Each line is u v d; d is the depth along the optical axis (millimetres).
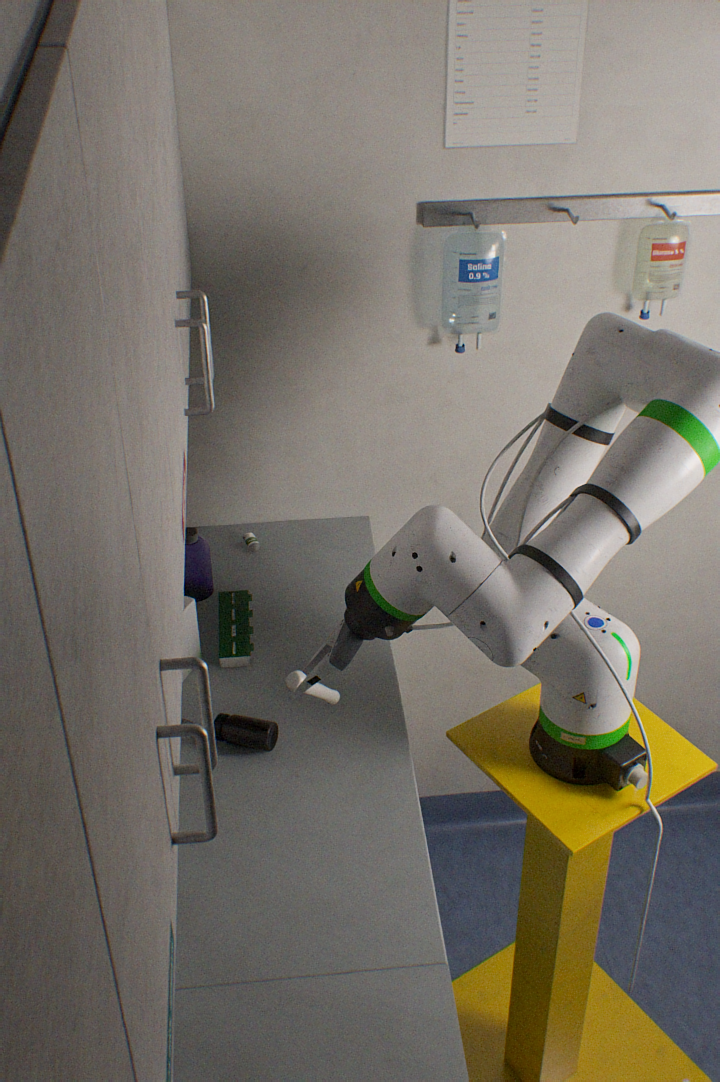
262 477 2392
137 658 920
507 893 2855
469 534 1659
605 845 2101
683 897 2848
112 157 974
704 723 2917
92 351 781
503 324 2262
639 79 2035
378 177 2080
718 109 2079
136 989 792
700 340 2327
